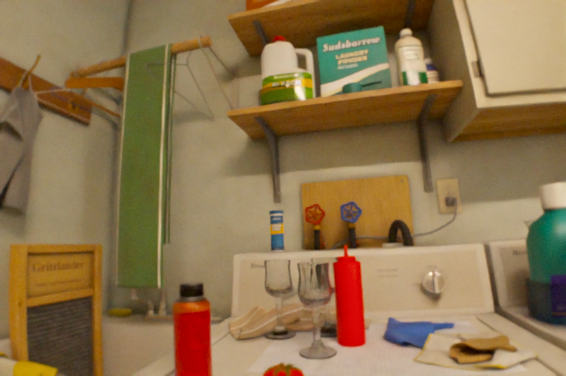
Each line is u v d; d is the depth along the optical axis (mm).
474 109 753
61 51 1067
